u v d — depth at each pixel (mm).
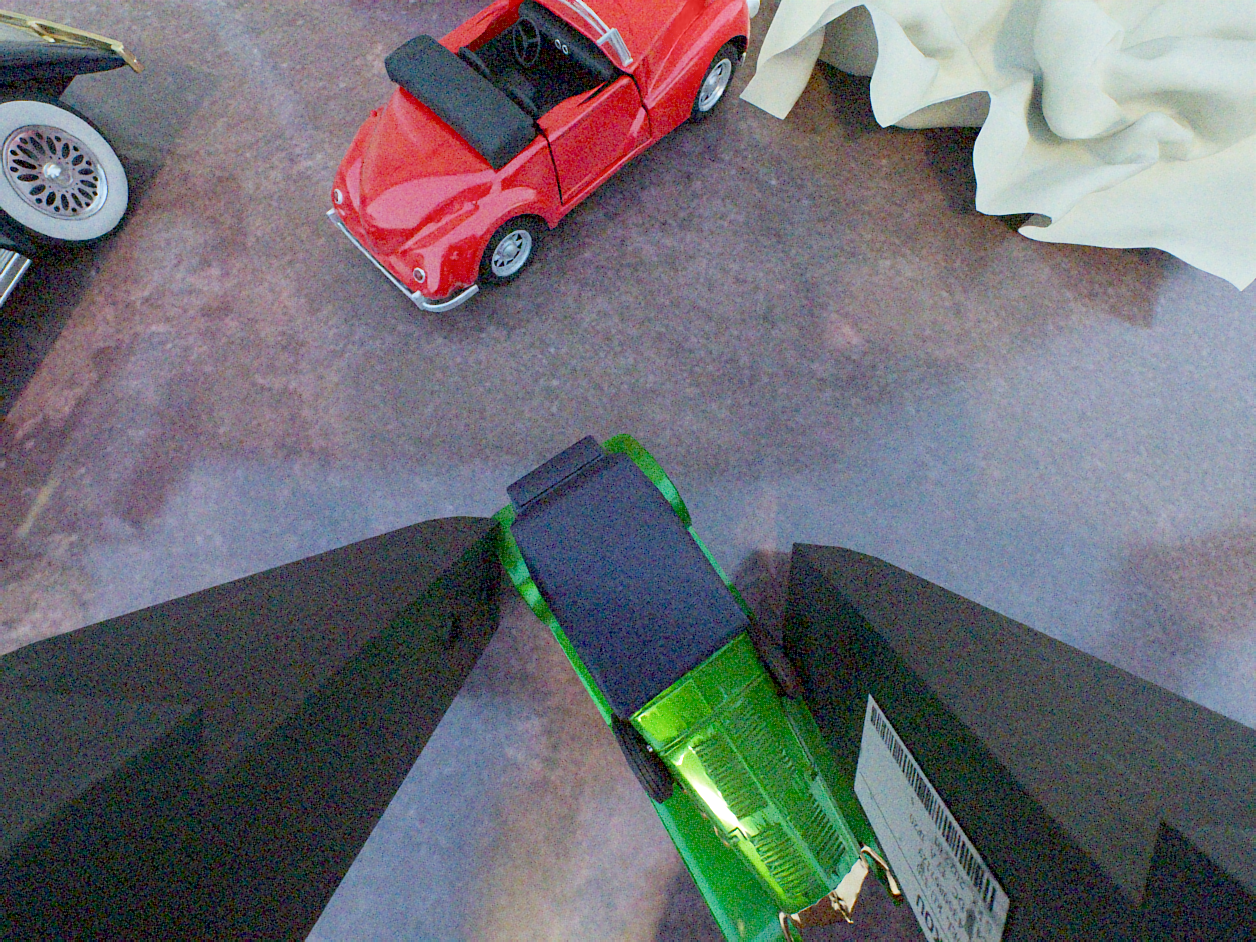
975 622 68
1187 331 128
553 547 79
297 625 57
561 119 110
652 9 116
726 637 77
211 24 162
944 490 118
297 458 122
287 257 137
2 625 112
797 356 128
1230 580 112
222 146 148
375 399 126
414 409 125
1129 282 132
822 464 120
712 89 140
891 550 114
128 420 125
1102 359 126
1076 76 124
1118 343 128
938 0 129
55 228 125
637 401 125
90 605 113
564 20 115
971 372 126
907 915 95
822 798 79
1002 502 117
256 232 140
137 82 155
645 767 82
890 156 145
